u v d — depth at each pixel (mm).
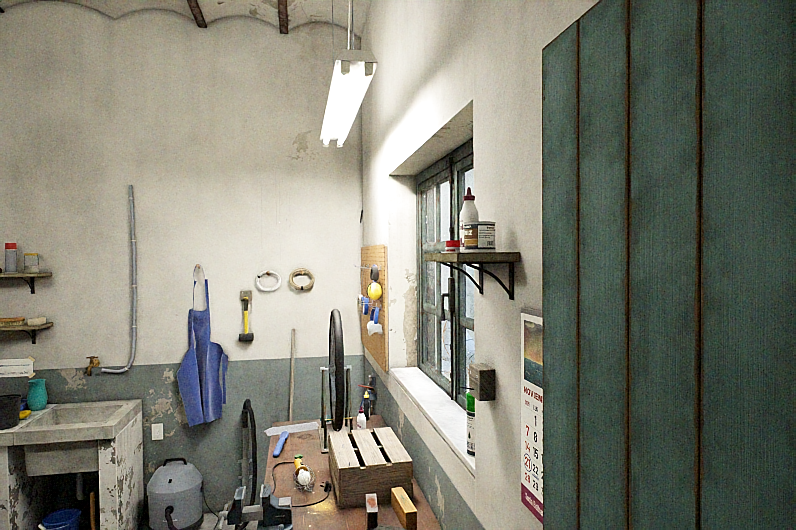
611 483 567
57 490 3541
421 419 2134
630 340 531
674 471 471
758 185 382
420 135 2090
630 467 534
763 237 379
